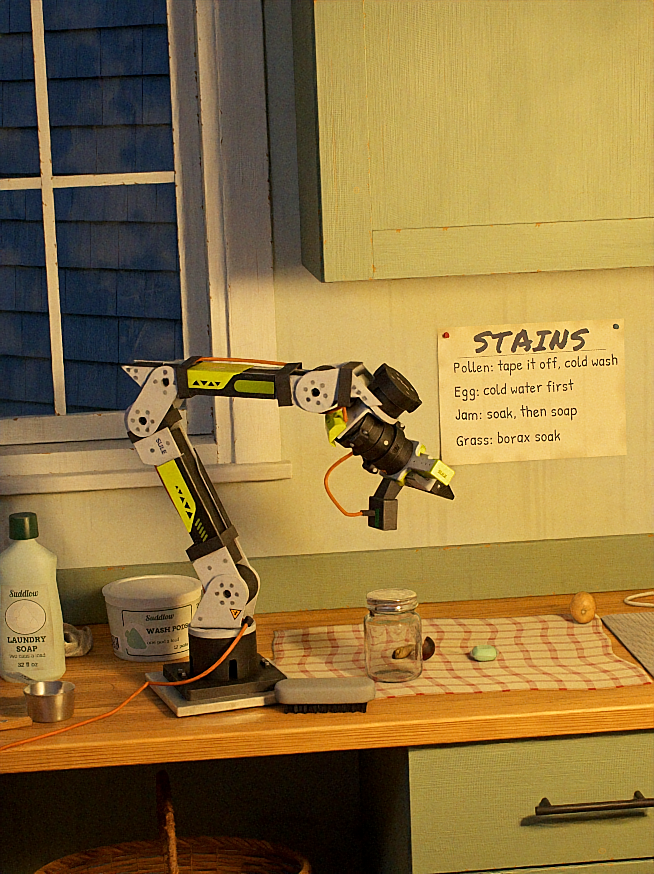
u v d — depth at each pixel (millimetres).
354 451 2886
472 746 2870
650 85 3036
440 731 2836
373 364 3384
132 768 3453
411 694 2942
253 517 3405
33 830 3454
